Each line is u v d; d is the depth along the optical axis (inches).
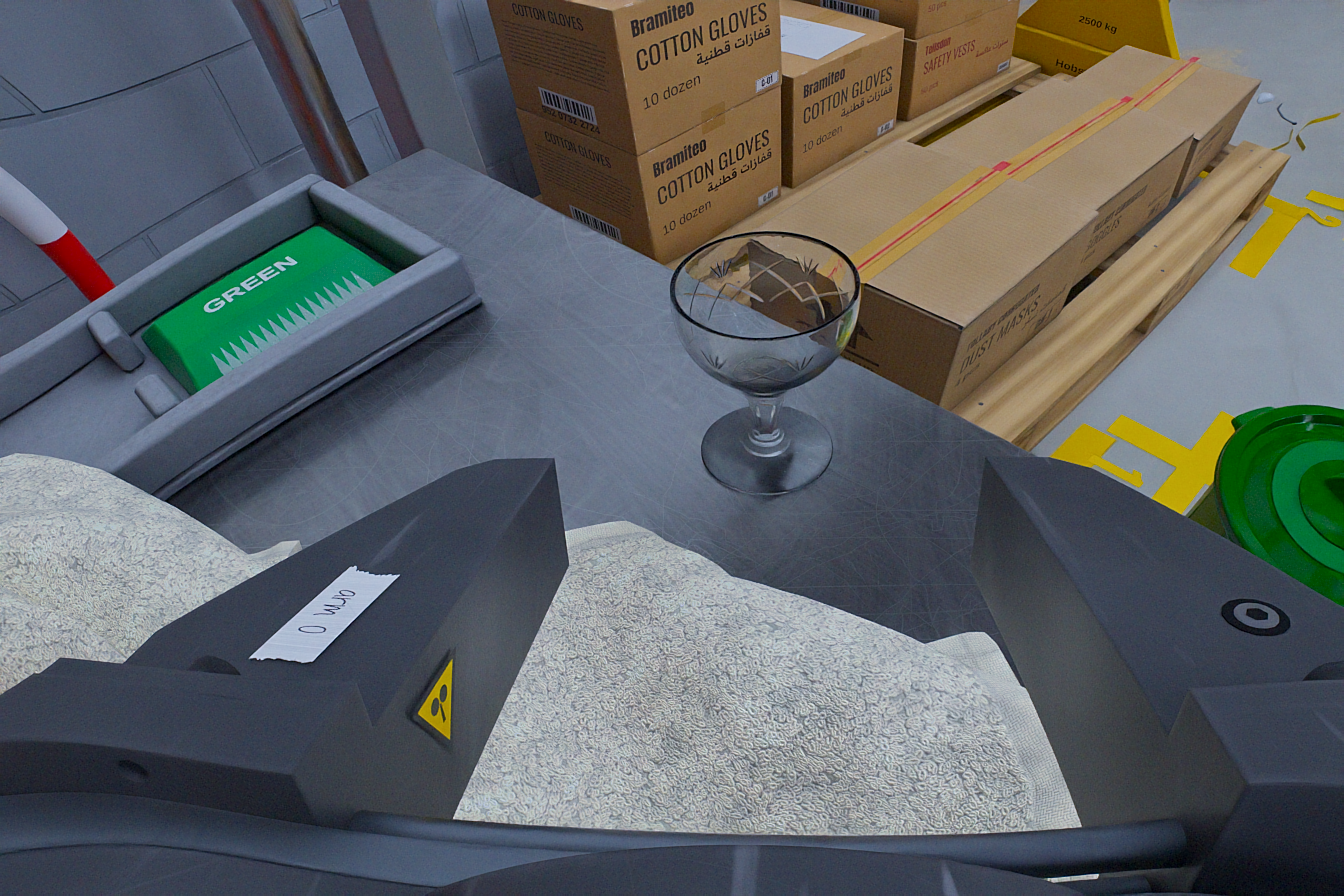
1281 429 30.76
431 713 3.35
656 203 47.76
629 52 38.99
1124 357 50.95
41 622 7.50
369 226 12.96
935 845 2.48
